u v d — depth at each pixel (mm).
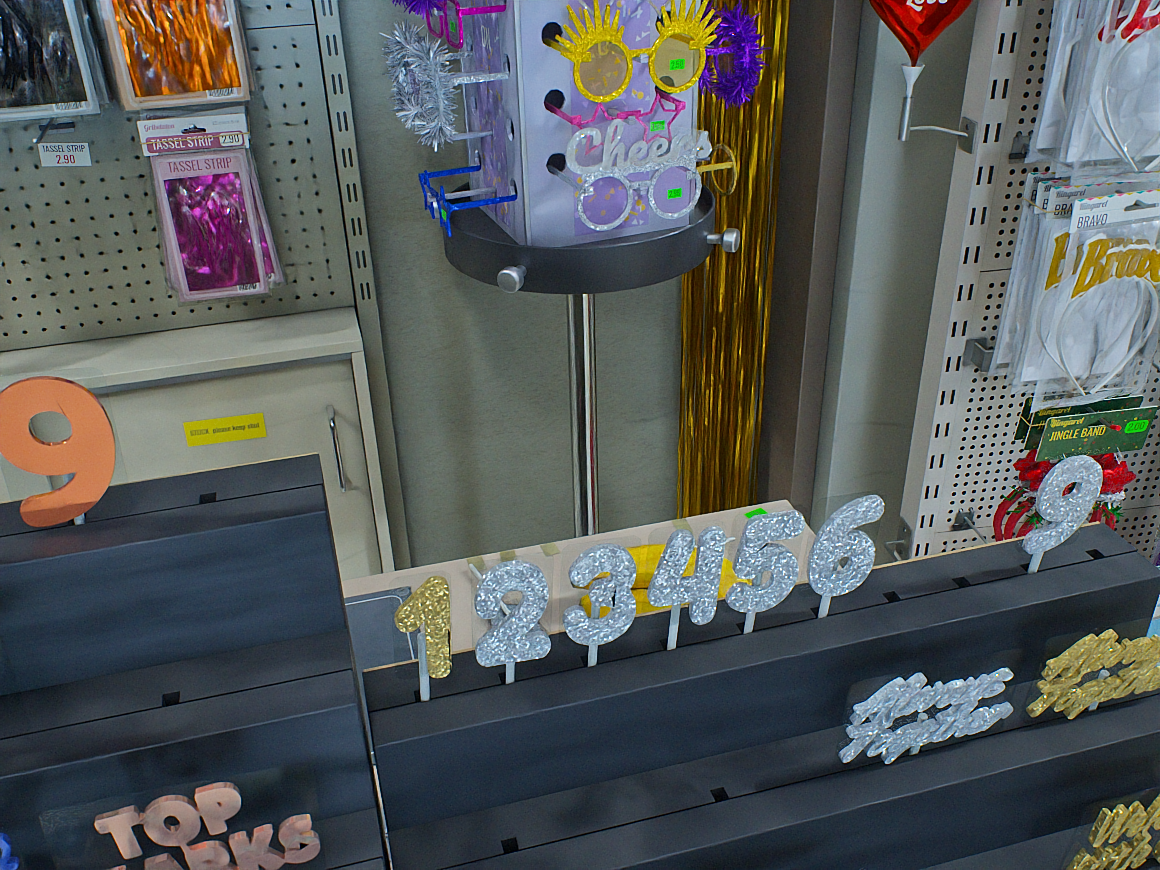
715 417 1909
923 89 1549
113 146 1413
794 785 522
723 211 1709
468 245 1245
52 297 1486
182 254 1381
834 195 1651
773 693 529
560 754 511
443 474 1886
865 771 528
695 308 1797
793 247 1754
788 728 545
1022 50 1206
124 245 1478
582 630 498
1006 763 530
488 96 1234
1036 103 1241
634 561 484
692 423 1900
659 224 1271
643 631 539
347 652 481
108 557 445
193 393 1502
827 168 1626
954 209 1324
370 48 1514
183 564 456
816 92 1596
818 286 1724
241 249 1392
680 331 1872
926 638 540
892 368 1780
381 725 488
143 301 1522
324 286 1581
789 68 1668
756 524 491
